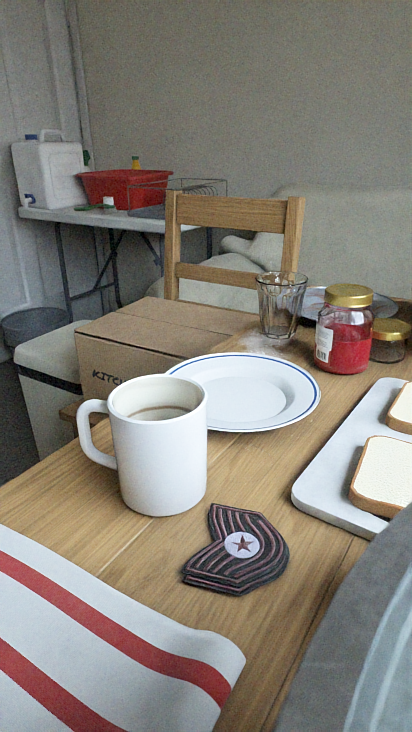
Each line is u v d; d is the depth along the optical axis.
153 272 2.660
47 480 0.453
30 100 2.278
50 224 2.523
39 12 2.226
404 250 1.590
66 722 0.264
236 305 1.715
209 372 0.621
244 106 2.047
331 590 0.341
